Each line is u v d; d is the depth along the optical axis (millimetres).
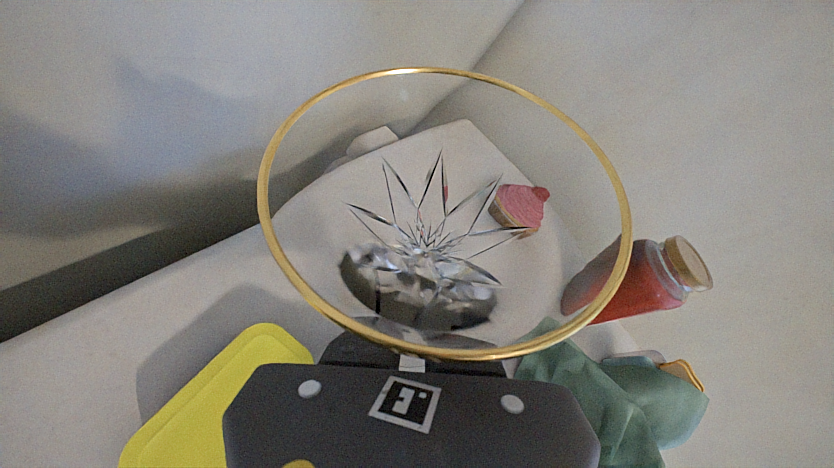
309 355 193
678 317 522
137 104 190
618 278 77
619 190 95
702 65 366
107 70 163
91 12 140
